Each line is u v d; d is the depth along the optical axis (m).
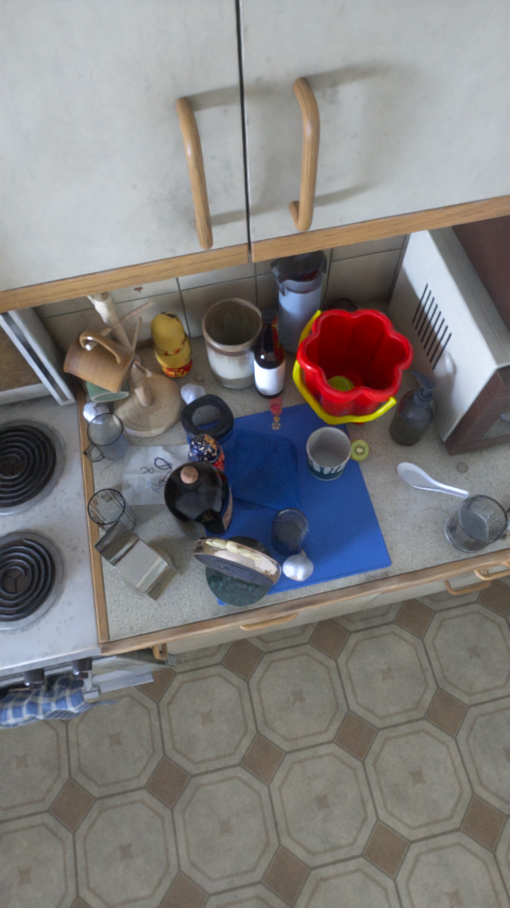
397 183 0.497
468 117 0.449
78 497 1.008
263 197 0.479
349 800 1.523
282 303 0.977
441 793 1.521
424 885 1.431
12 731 1.635
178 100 0.384
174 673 1.691
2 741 1.624
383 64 0.393
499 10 0.376
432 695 1.633
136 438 1.041
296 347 1.072
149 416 1.040
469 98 0.433
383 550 0.925
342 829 1.493
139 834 1.507
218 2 0.335
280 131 0.425
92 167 0.417
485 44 0.396
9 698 1.000
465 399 0.871
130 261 0.513
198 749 1.595
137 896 1.445
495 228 0.760
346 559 0.921
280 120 0.416
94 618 0.910
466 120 0.452
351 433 1.027
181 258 0.522
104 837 1.507
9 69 0.343
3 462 1.041
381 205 0.518
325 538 0.938
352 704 1.632
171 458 1.019
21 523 0.990
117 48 0.346
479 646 1.689
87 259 0.499
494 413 0.838
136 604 0.903
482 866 1.443
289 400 1.065
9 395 1.078
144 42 0.346
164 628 0.885
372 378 1.037
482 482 0.974
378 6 0.357
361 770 1.554
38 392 1.091
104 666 1.073
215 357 0.995
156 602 0.904
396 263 1.063
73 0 0.318
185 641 1.312
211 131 0.412
